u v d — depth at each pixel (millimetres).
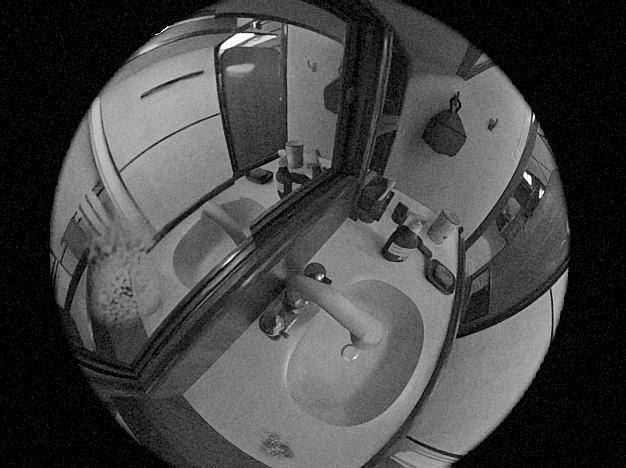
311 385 322
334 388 321
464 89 144
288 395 221
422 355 257
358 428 168
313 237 335
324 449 134
